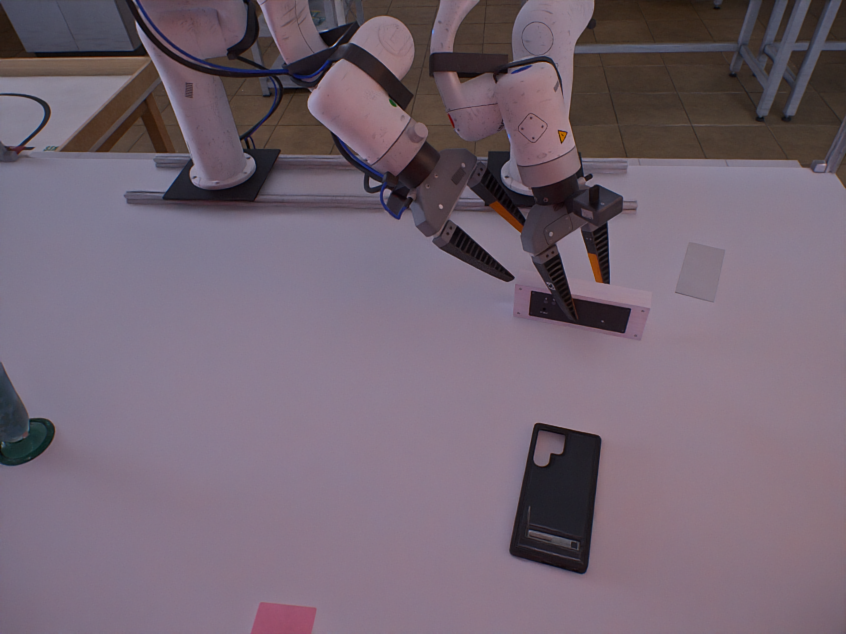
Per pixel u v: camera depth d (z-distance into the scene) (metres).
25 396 0.821
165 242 1.054
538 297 0.841
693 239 0.987
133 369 0.846
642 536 0.641
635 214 1.043
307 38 0.752
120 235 1.076
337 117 0.671
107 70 2.102
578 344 0.838
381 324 0.885
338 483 0.703
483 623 0.587
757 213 1.028
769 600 0.589
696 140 2.632
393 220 1.067
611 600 0.597
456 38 3.597
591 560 0.625
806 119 2.712
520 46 0.897
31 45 3.563
